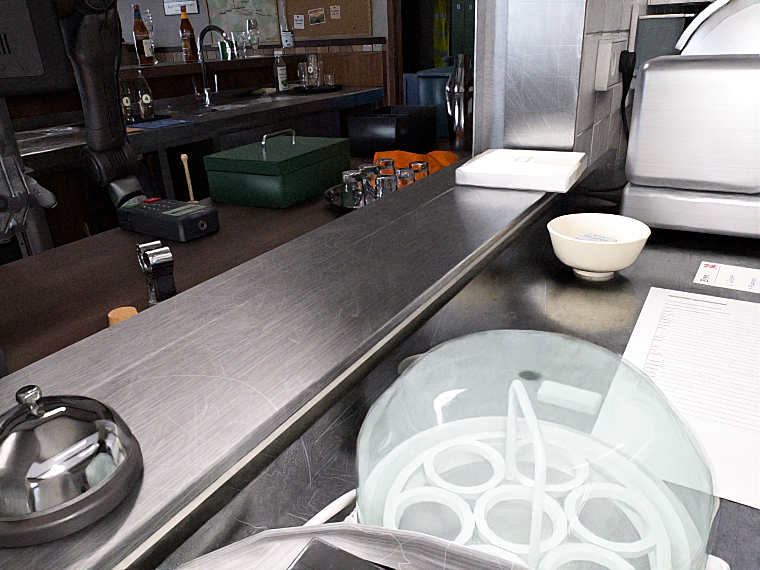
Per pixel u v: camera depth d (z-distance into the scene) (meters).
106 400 0.385
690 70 0.742
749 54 0.765
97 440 0.288
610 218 0.761
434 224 0.705
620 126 1.302
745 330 0.577
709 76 0.733
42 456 0.271
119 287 0.755
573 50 0.904
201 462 0.323
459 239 0.650
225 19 5.038
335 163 1.192
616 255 0.675
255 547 0.118
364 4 4.335
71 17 1.197
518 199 0.791
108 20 1.219
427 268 0.574
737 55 0.756
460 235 0.663
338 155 1.199
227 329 0.472
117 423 0.306
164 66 2.669
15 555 0.269
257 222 0.998
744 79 0.716
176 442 0.341
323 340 0.447
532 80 0.951
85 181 2.522
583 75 0.934
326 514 0.359
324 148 1.150
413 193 0.846
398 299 0.510
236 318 0.490
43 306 0.710
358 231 0.693
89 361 0.434
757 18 0.778
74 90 2.472
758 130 0.727
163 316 0.500
